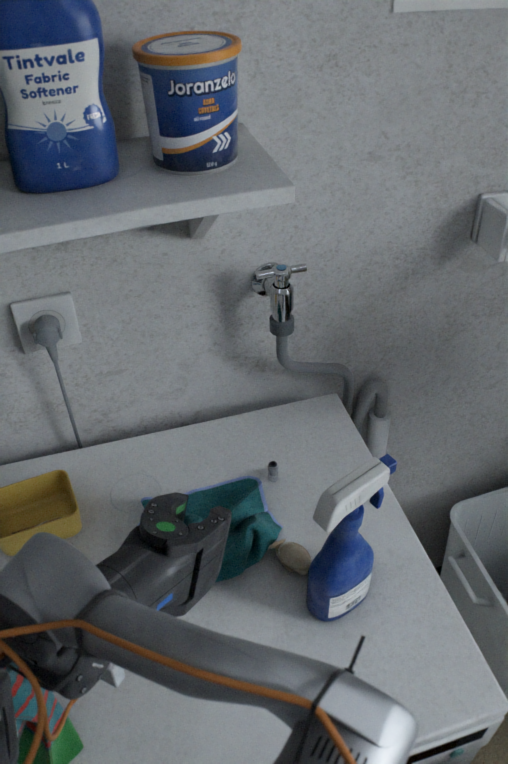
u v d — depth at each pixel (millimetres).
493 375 1260
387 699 350
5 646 407
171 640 363
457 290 1094
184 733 690
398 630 775
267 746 677
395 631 774
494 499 1370
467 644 756
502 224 942
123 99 756
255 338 1041
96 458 1004
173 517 637
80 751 672
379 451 1222
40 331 877
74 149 647
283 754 344
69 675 450
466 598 1335
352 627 781
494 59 845
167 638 365
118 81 741
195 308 975
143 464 993
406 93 846
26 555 433
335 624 786
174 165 686
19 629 388
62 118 626
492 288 1113
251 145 751
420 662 742
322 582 734
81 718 704
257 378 1095
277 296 911
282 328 943
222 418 1062
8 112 623
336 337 1086
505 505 1398
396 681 726
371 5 760
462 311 1128
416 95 852
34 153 642
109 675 623
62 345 938
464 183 962
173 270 925
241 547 830
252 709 709
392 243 997
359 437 1020
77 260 873
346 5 753
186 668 343
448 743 705
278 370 1097
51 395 1001
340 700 341
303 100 817
